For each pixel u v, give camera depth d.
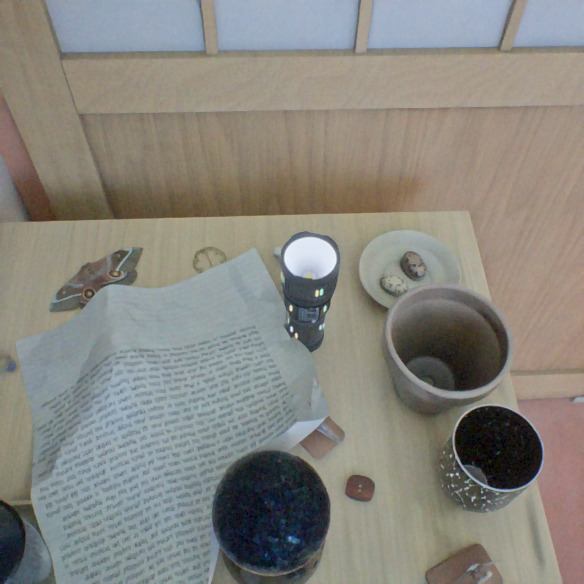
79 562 0.559
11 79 0.676
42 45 0.645
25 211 0.891
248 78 0.693
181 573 0.542
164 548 0.553
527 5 0.653
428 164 0.831
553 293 1.107
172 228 0.764
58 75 0.675
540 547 0.582
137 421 0.598
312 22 0.656
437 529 0.588
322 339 0.678
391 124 0.771
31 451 0.617
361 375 0.669
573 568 1.274
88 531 0.567
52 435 0.608
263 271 0.721
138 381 0.611
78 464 0.583
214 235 0.761
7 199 0.829
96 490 0.575
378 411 0.648
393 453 0.625
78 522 0.568
